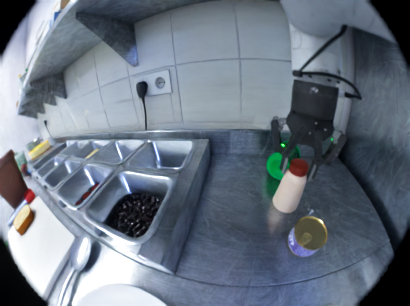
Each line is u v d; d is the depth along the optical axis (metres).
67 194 0.258
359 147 0.260
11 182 0.174
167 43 0.356
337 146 0.149
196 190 0.288
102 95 0.496
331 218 0.189
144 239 0.153
